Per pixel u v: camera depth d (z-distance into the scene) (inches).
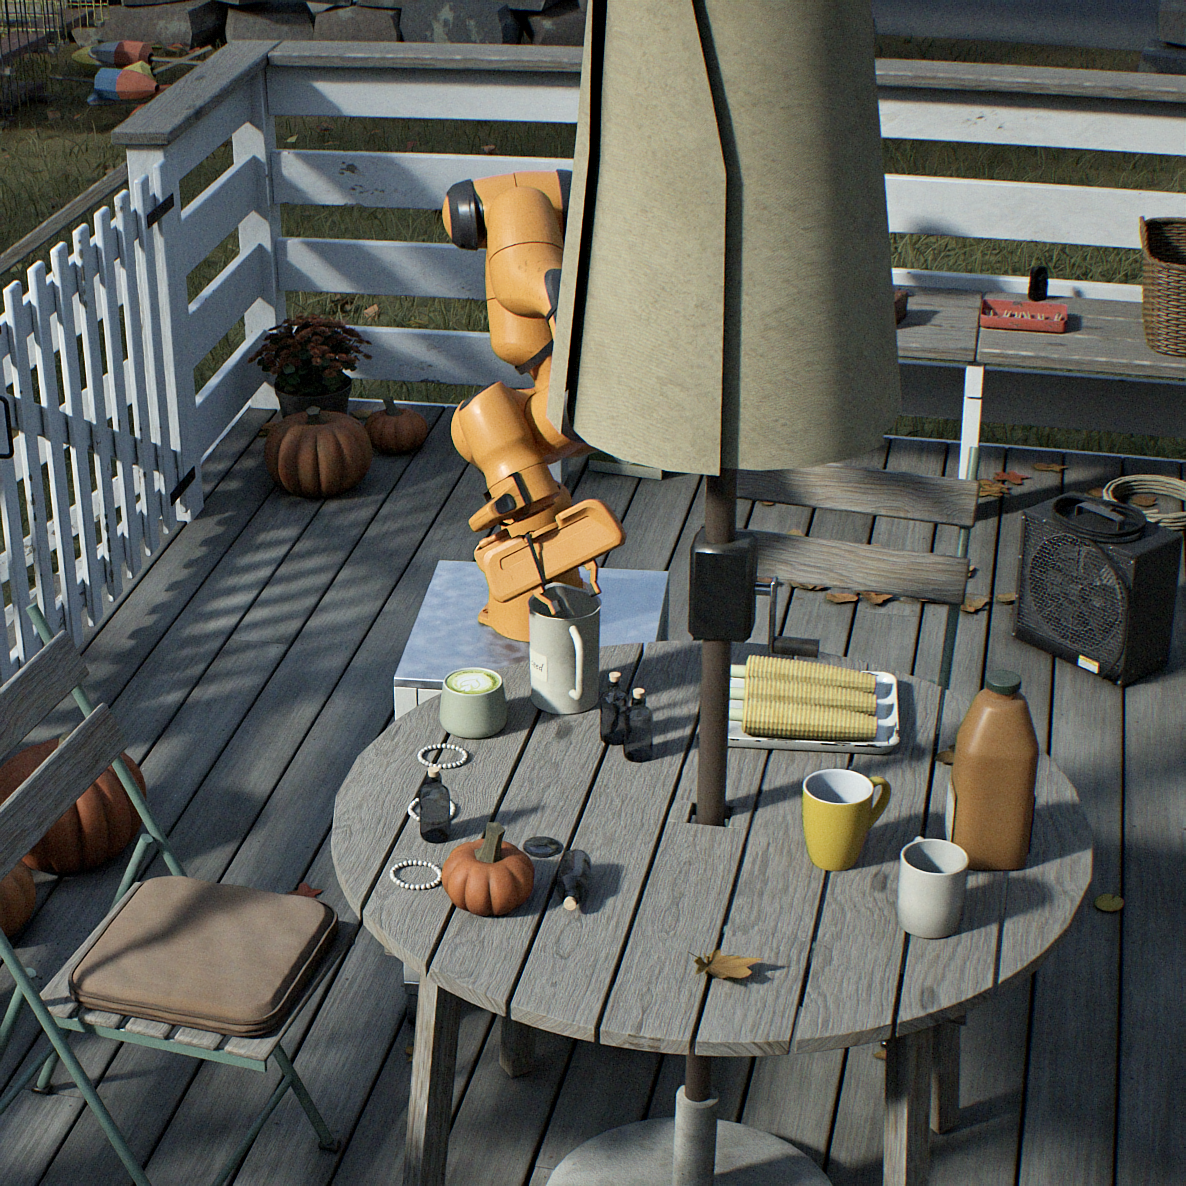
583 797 126.63
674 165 101.34
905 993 109.55
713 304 102.98
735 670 134.39
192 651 206.97
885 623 202.87
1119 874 167.30
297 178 241.57
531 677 134.99
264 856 177.79
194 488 230.06
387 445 239.69
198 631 210.17
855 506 150.68
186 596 216.33
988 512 220.82
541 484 129.12
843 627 202.67
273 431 232.54
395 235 369.69
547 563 129.92
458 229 138.33
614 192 104.26
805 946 113.42
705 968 112.37
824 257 102.56
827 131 100.45
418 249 241.30
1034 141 215.70
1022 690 191.29
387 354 248.14
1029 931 113.00
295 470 230.50
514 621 148.49
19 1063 158.19
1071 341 210.13
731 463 106.19
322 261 245.30
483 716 131.84
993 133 216.63
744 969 111.17
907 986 110.01
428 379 248.06
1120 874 167.36
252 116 238.43
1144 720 185.75
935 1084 142.39
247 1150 148.98
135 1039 130.20
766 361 104.01
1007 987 110.31
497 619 149.67
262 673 202.57
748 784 126.57
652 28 99.76
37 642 197.62
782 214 101.45
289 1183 145.53
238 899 136.25
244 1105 152.40
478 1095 151.51
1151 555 185.56
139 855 141.47
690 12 98.39
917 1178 115.94
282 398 240.72
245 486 236.87
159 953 131.92
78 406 198.69
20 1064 158.37
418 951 115.49
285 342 237.40
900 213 223.41
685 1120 133.14
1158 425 225.00
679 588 211.07
